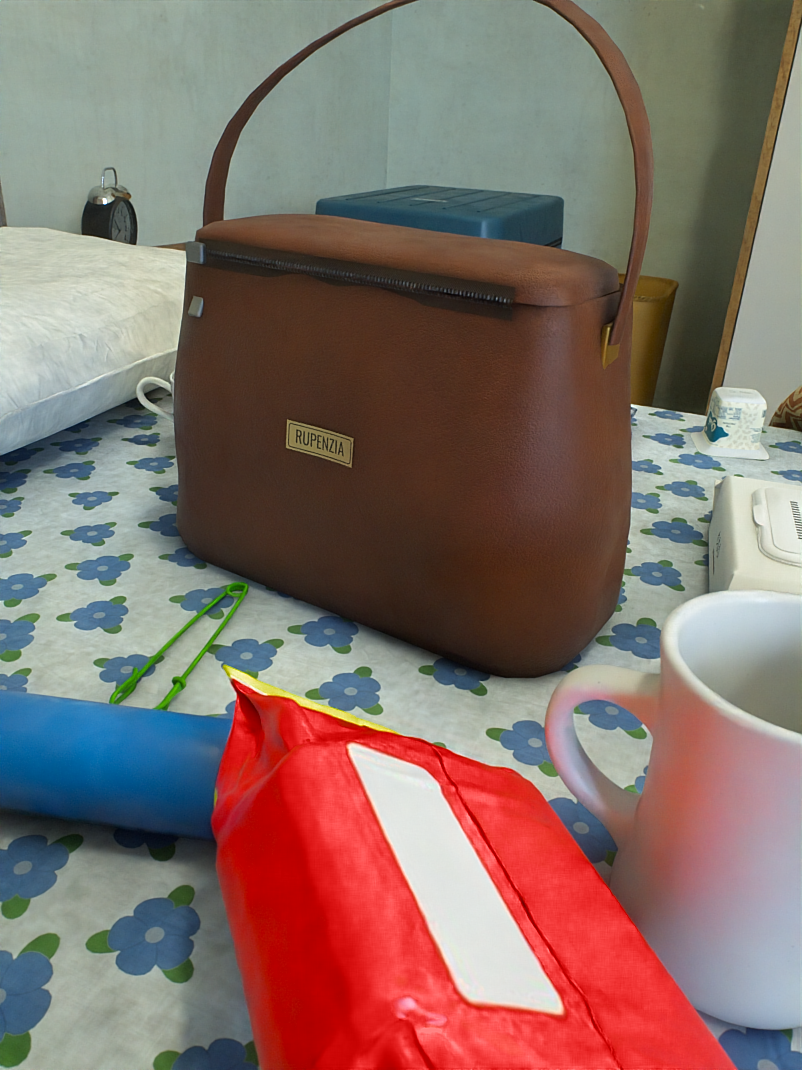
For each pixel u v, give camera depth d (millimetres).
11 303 672
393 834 225
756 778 247
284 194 1977
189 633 482
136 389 710
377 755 259
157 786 325
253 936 217
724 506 569
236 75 1720
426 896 208
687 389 2358
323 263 440
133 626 486
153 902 321
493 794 284
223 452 505
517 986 198
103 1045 272
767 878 260
